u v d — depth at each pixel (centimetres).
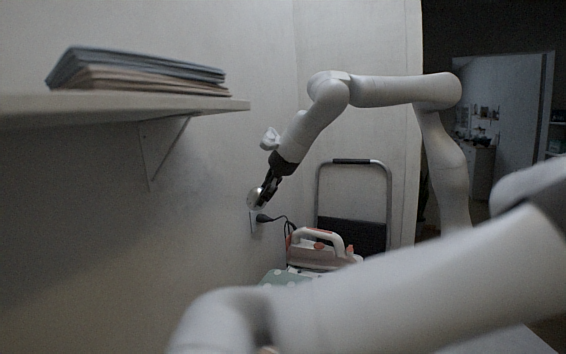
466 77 454.7
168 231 45.7
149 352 40.1
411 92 45.1
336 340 11.1
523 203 14.7
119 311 35.5
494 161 296.7
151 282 41.7
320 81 41.5
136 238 39.2
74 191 30.0
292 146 47.4
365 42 90.5
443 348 10.7
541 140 190.5
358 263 15.1
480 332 10.3
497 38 184.9
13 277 22.9
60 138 28.2
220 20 57.7
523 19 171.2
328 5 93.4
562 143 162.9
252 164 74.6
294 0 99.5
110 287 34.4
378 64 90.3
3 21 21.3
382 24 86.0
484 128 368.3
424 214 252.1
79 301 29.8
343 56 95.8
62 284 27.9
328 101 39.9
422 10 207.5
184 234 49.6
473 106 420.0
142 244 40.3
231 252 65.2
